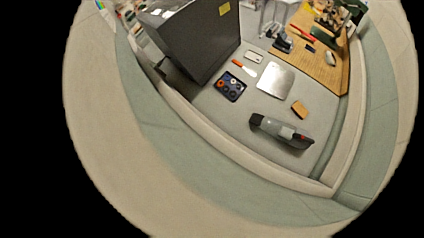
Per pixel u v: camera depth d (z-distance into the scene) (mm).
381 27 217
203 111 647
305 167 468
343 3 430
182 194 66
